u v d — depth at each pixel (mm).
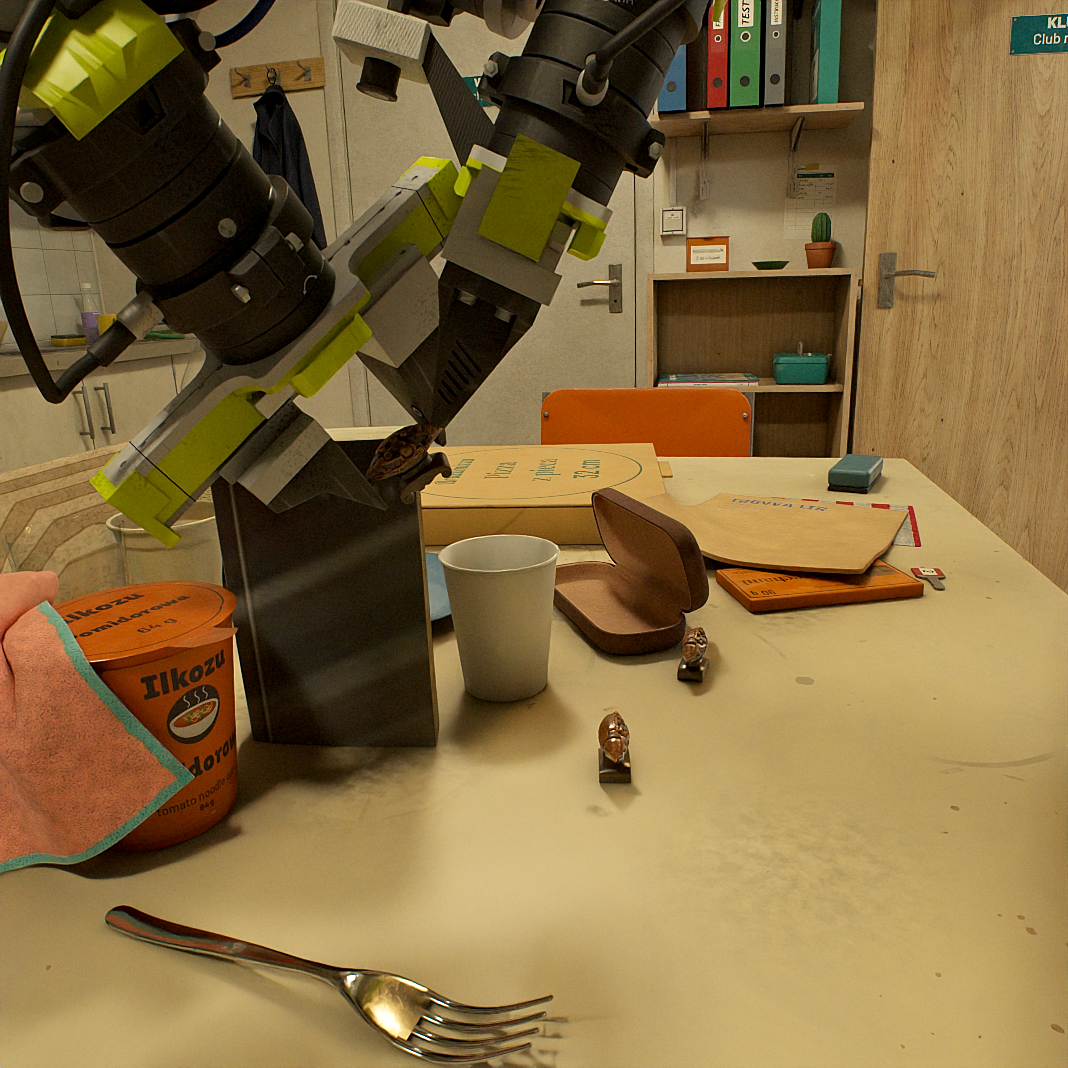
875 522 829
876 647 552
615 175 319
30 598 379
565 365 2662
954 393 2266
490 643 480
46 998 285
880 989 279
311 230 278
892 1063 250
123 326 264
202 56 244
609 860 353
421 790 409
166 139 231
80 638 345
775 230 2415
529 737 456
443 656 565
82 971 297
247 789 414
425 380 346
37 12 198
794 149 2329
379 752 446
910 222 2166
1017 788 389
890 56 2061
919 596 640
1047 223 2088
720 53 2039
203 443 296
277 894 338
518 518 803
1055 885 323
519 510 801
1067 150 2028
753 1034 264
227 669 376
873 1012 270
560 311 2614
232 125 2641
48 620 344
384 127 2552
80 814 326
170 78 224
